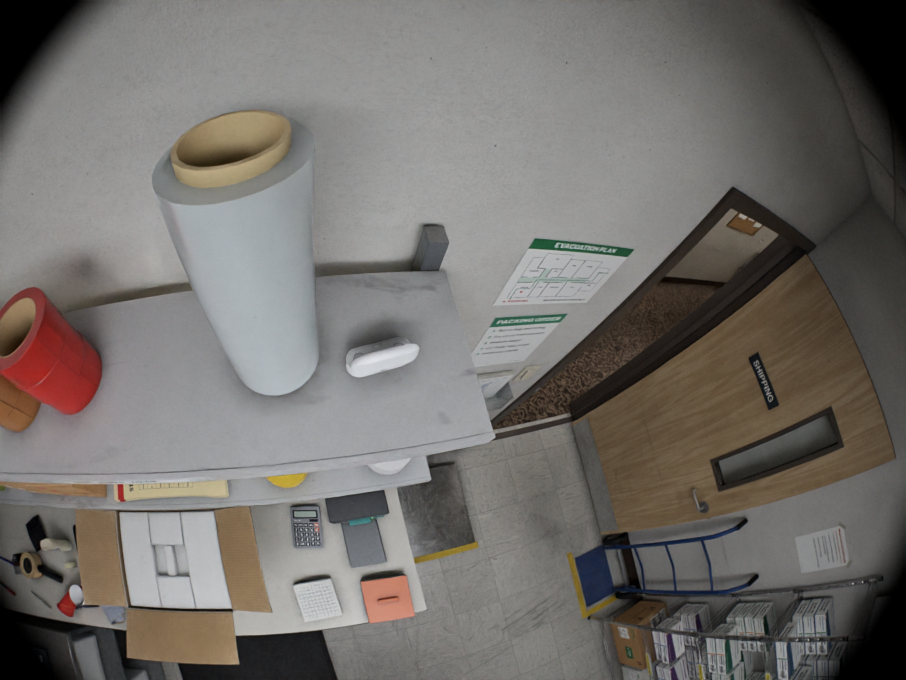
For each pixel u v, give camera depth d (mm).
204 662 512
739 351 1262
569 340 1104
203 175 148
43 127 157
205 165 193
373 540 1094
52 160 195
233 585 681
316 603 917
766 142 420
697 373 1512
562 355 1215
